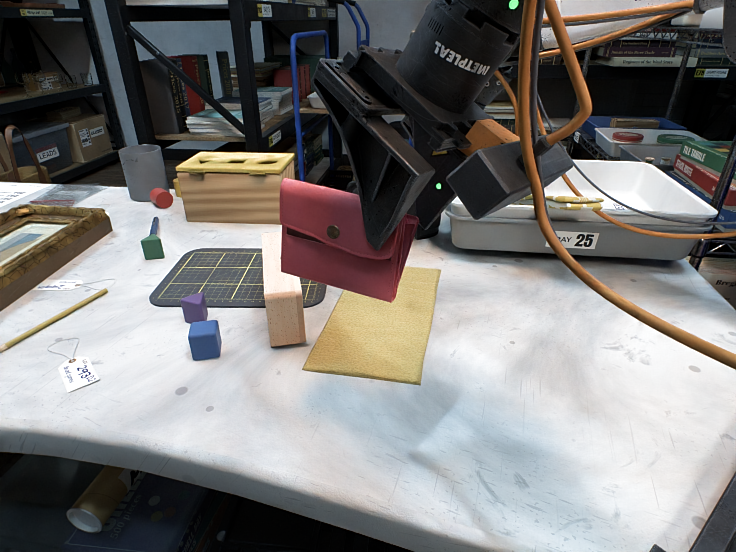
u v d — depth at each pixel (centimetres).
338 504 37.6
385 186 31.4
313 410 45.6
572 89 336.6
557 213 66.8
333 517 38.6
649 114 337.4
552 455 40.8
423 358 52.2
